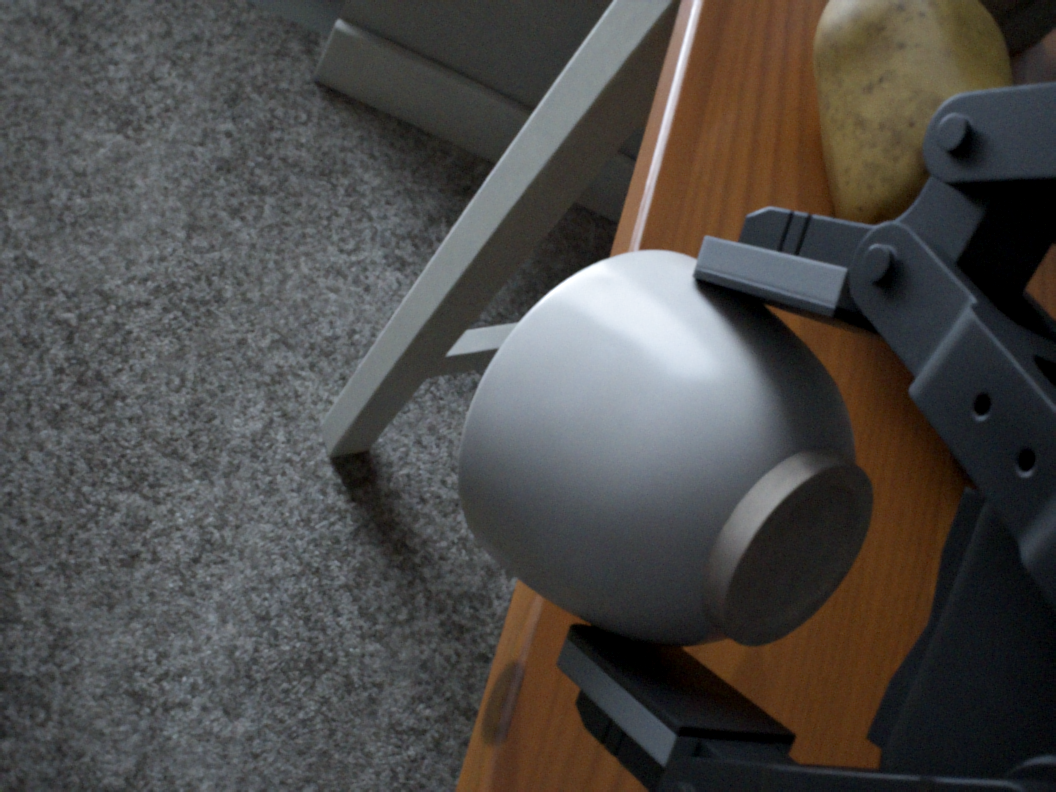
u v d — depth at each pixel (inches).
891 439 13.30
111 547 37.24
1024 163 4.89
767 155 14.22
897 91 12.30
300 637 38.69
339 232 45.00
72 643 35.53
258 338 42.10
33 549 36.11
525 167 25.37
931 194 5.65
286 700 37.69
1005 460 4.41
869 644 12.14
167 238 42.07
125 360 39.78
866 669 12.00
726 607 6.45
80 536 36.93
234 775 36.04
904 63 12.30
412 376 35.33
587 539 6.61
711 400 6.45
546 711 10.51
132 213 41.87
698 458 6.37
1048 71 17.78
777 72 14.90
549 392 6.78
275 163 45.02
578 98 23.00
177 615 37.31
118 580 36.93
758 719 6.58
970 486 13.54
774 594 6.89
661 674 6.90
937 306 5.20
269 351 42.09
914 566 12.76
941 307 5.17
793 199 14.11
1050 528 4.04
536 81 44.81
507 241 27.69
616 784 10.49
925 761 4.62
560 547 6.77
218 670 37.17
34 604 35.46
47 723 34.21
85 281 40.19
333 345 43.17
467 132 47.61
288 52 47.20
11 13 42.75
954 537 4.88
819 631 11.95
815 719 11.54
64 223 40.63
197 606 37.69
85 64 43.28
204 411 40.29
